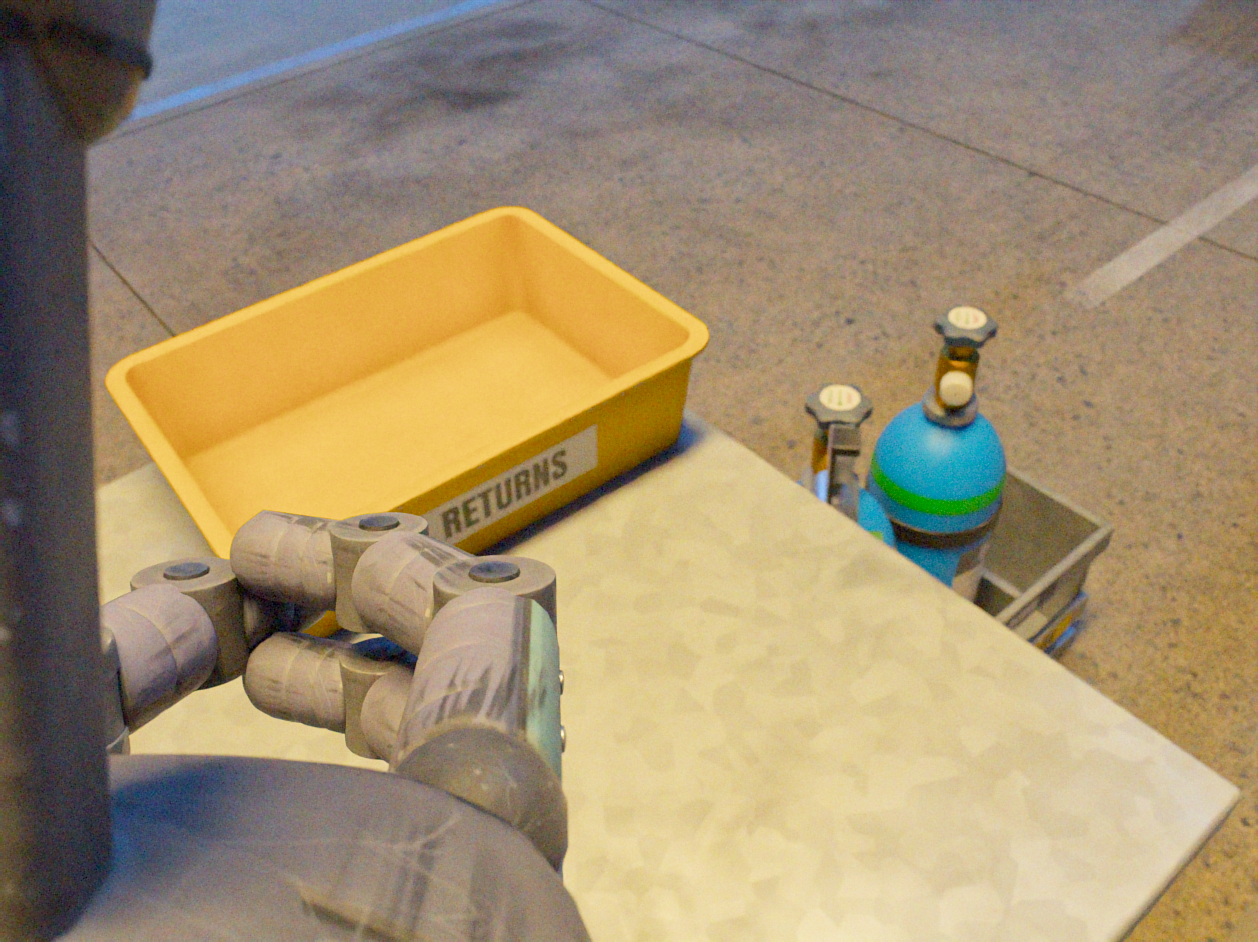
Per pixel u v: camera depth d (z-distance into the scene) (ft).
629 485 2.242
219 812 0.172
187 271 7.726
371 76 10.262
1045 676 1.831
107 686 0.330
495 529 2.087
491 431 2.378
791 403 6.245
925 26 10.494
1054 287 6.997
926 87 9.419
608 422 2.109
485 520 2.047
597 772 1.739
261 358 2.345
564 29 10.914
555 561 2.092
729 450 2.307
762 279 7.241
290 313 2.339
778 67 9.905
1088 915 1.521
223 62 10.732
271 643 0.407
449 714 0.238
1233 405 6.031
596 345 2.482
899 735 1.761
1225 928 3.866
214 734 1.831
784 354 6.601
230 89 10.226
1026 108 9.011
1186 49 9.798
